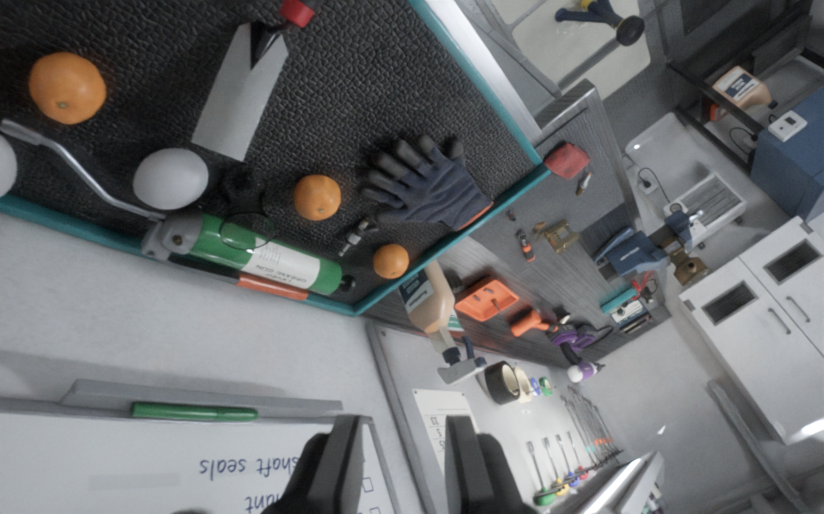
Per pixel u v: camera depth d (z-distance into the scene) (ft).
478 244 3.026
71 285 1.293
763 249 5.212
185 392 1.197
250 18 1.096
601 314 5.726
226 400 1.297
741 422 5.225
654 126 7.429
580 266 4.027
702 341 6.102
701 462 5.535
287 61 1.238
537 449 3.446
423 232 2.203
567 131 2.338
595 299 5.060
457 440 0.308
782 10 5.965
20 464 0.869
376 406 2.240
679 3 5.271
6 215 1.222
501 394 3.221
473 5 4.489
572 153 2.413
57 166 1.210
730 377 5.641
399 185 1.767
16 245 1.200
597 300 5.124
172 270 1.707
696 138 7.115
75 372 1.141
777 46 5.700
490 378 3.289
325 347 2.219
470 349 2.303
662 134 7.437
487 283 3.398
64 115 0.957
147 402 1.162
